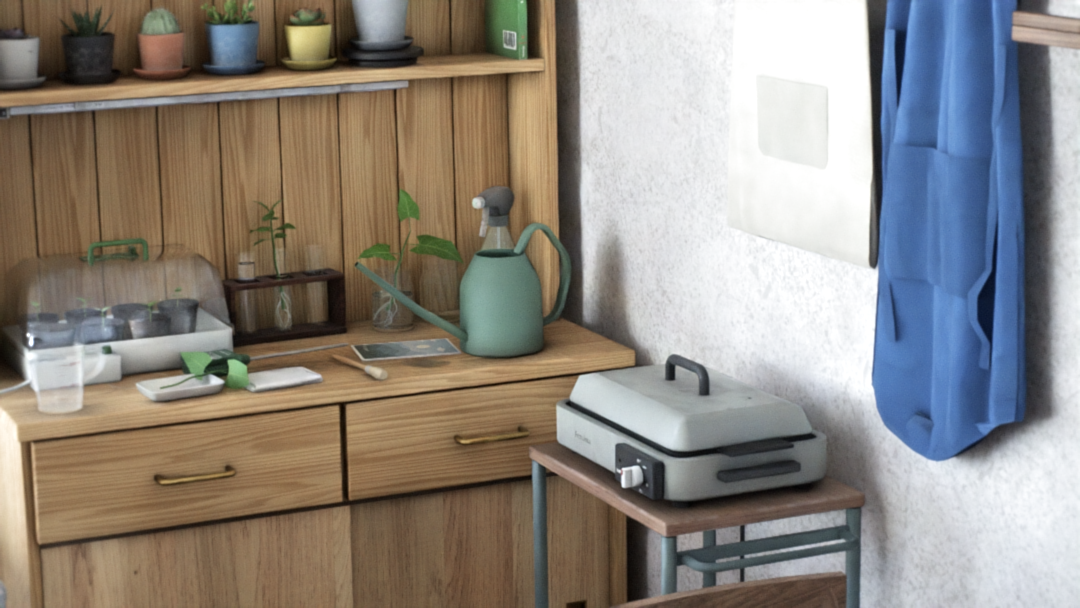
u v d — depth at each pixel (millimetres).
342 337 3615
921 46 2682
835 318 3026
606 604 3607
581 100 3658
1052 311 2601
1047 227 2593
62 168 3488
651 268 3495
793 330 3128
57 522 3184
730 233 3260
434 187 3737
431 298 3770
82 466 3184
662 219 3446
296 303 3678
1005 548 2730
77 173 3499
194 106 3553
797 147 2962
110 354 3352
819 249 2950
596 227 3655
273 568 3349
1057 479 2624
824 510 2912
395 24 3554
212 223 3598
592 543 3577
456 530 3479
